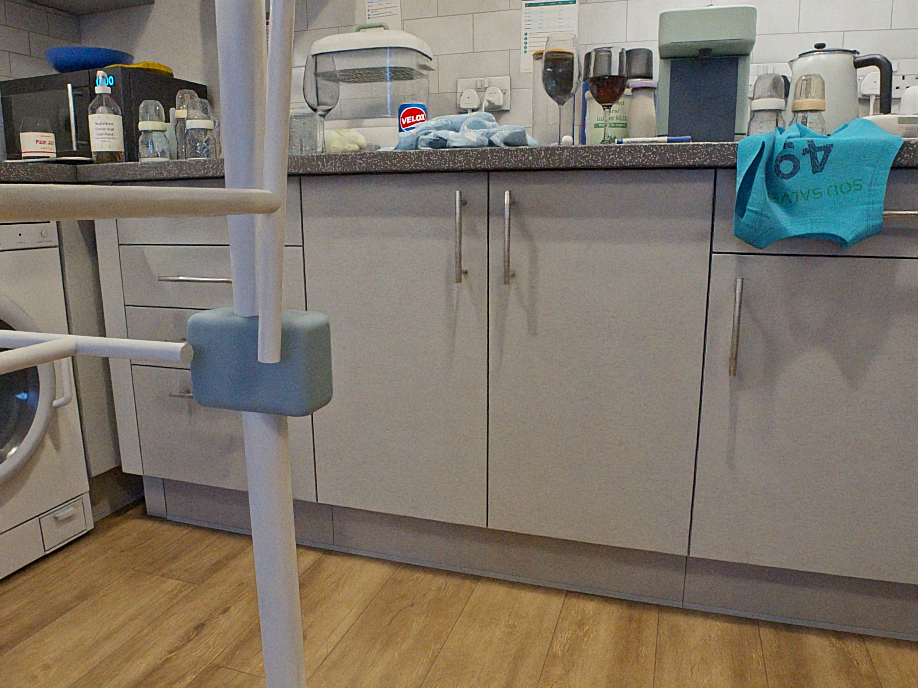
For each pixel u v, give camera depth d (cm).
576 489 129.7
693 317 116.6
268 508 23.4
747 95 139.0
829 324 109.9
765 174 104.8
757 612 129.8
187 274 148.3
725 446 119.2
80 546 158.6
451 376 133.2
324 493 148.3
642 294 118.6
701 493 122.2
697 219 113.2
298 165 130.3
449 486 138.2
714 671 115.2
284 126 18.9
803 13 150.0
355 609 134.8
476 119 127.1
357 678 114.5
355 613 133.4
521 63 171.9
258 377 21.9
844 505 114.7
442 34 176.8
